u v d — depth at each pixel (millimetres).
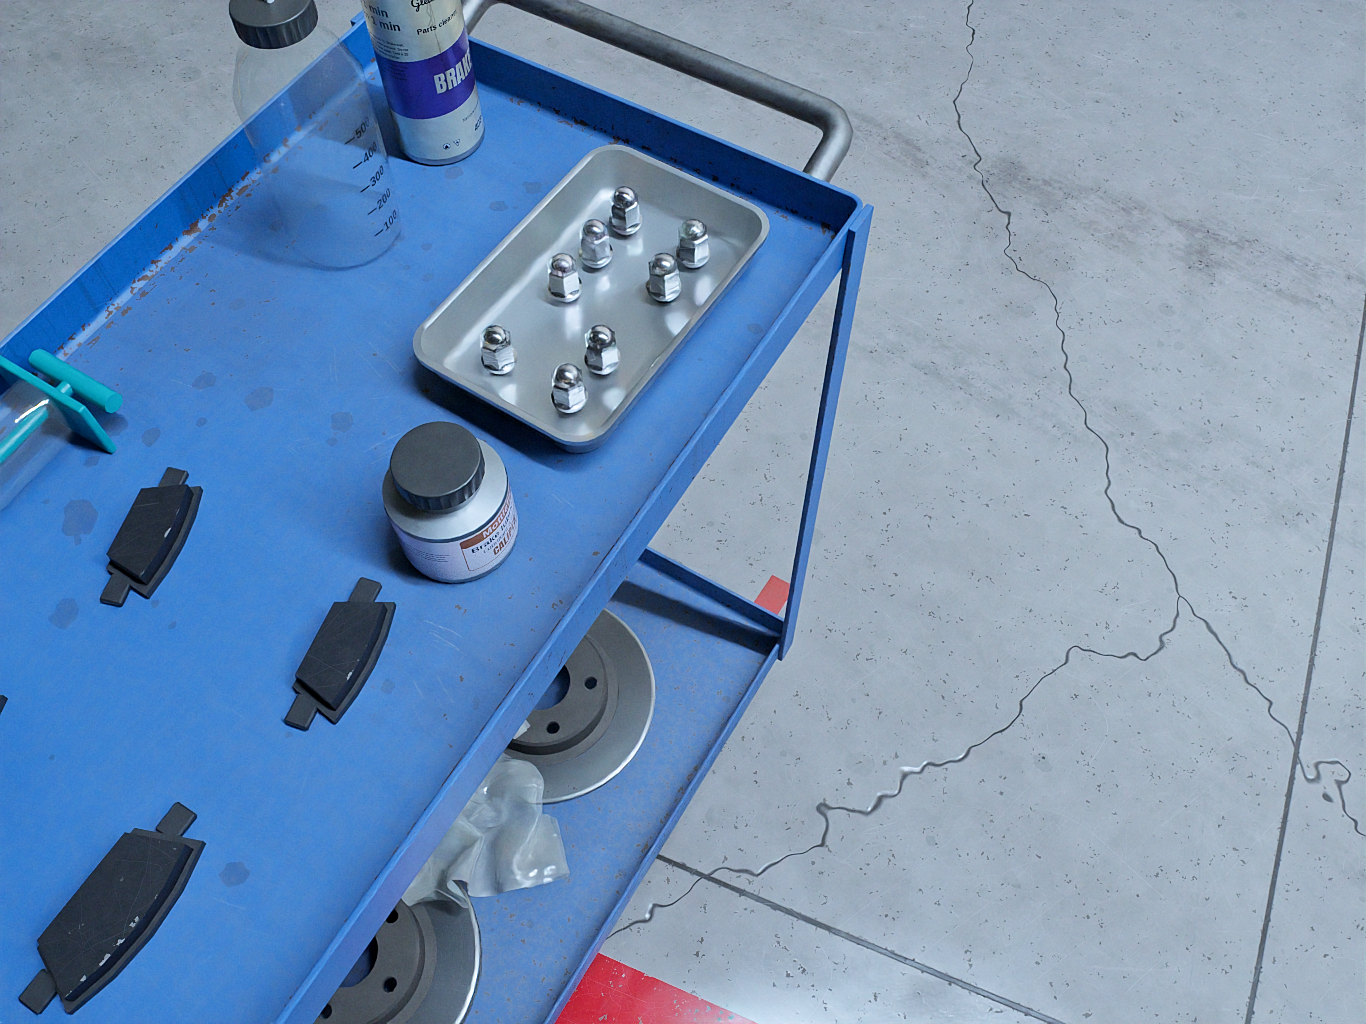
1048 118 2070
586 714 1317
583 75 2126
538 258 809
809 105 842
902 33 2186
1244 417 1744
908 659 1549
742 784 1464
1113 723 1503
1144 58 2154
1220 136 2050
